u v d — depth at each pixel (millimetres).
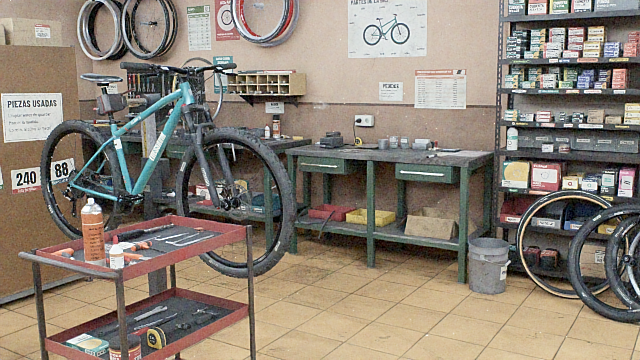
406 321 3635
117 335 2274
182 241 2351
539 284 3995
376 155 4461
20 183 3902
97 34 6774
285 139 5397
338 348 3288
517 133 4248
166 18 5896
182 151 5444
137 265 1953
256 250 5151
